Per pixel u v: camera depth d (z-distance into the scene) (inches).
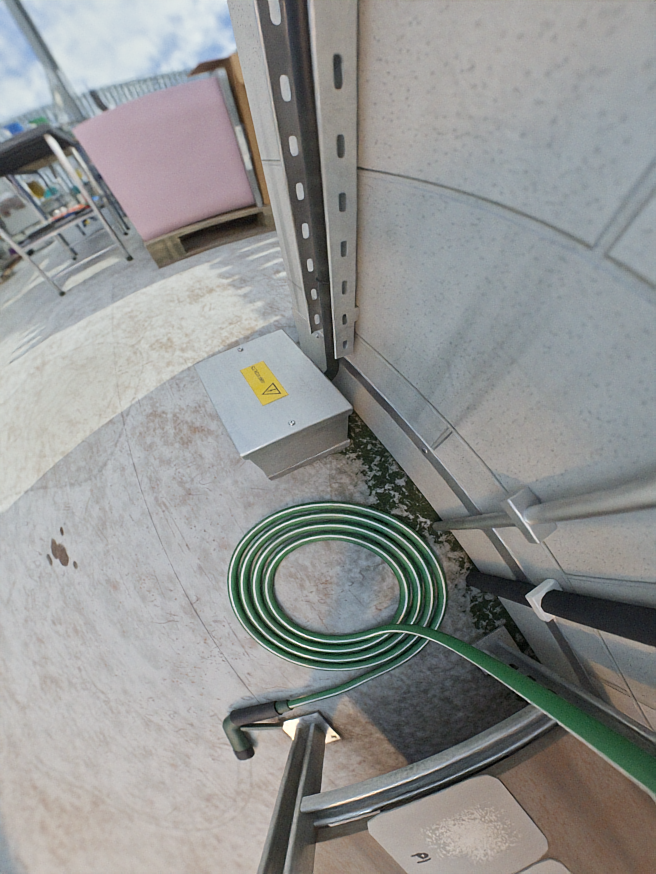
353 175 4.99
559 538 7.88
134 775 9.70
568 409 5.49
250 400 14.87
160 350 26.45
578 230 2.67
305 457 18.76
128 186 21.20
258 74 3.52
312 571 17.26
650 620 3.83
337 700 13.32
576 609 6.54
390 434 17.88
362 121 3.53
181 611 16.39
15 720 10.83
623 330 3.23
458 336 7.54
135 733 11.68
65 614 16.05
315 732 11.43
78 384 25.93
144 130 14.95
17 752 9.24
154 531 18.86
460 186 3.67
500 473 9.62
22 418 25.06
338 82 2.55
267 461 16.23
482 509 12.32
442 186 3.98
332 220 6.42
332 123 3.32
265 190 30.34
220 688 13.89
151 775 9.85
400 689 13.37
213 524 18.89
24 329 35.00
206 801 8.96
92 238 56.46
